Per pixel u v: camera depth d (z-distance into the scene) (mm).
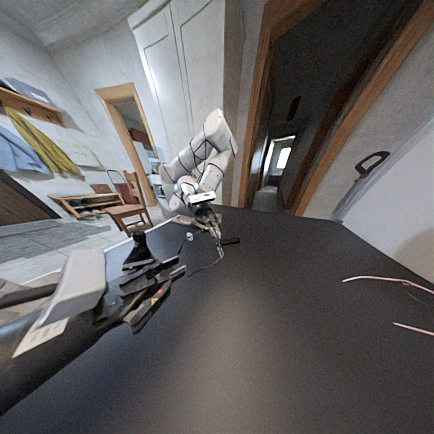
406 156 680
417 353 330
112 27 1747
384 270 516
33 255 1611
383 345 328
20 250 1707
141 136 4452
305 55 2141
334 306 379
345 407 257
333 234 737
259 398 248
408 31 989
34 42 2305
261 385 257
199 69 1081
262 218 962
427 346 344
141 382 265
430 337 359
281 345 298
